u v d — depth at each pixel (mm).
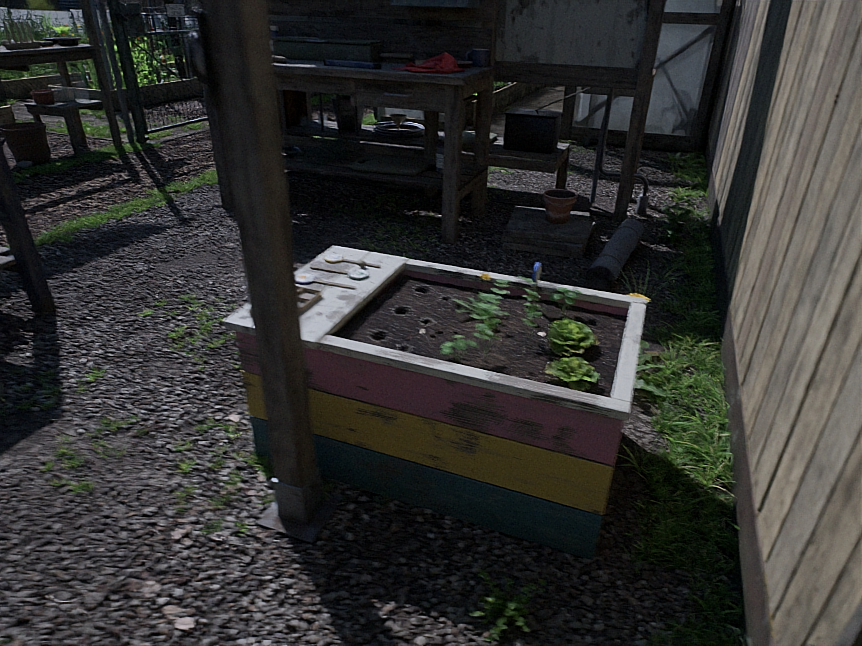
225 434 1669
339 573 1269
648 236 3159
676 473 1553
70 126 4354
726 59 4605
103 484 1494
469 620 1176
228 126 961
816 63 1525
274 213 1032
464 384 1218
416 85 2701
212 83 930
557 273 2707
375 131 3843
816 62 1528
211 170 4176
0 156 2008
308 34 3256
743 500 1360
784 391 1224
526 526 1336
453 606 1214
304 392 1254
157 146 4791
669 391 1864
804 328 1169
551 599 1231
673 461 1569
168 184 3775
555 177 4170
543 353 1356
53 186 3757
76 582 1240
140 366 1962
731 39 4513
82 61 8448
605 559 1320
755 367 1527
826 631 793
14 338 2121
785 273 1415
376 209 3462
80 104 4385
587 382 1264
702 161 4605
